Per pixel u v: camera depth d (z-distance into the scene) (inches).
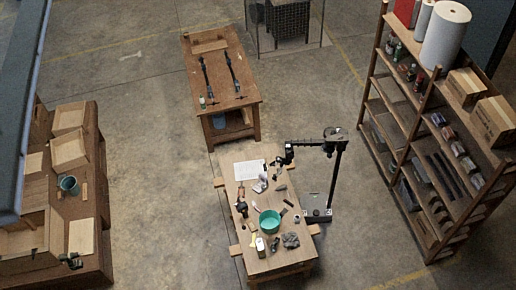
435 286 146.82
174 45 243.39
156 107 212.03
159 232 167.70
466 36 185.11
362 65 224.62
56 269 129.08
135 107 212.90
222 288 151.90
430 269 151.25
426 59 122.47
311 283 151.42
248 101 170.17
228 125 190.62
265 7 231.77
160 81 224.20
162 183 182.72
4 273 125.91
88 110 172.30
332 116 202.35
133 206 175.92
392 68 147.20
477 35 179.08
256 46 228.84
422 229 152.76
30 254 120.15
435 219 142.58
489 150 103.36
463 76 113.50
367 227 164.49
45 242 122.72
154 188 181.26
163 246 163.70
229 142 195.36
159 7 270.76
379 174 180.02
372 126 191.12
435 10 110.88
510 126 98.18
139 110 211.38
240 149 192.48
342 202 172.40
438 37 113.78
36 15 64.76
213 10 264.36
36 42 60.36
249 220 137.58
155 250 162.70
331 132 133.63
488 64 184.87
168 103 213.34
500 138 100.12
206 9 265.57
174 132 200.85
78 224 138.86
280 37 227.85
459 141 122.18
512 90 208.70
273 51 229.08
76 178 152.06
